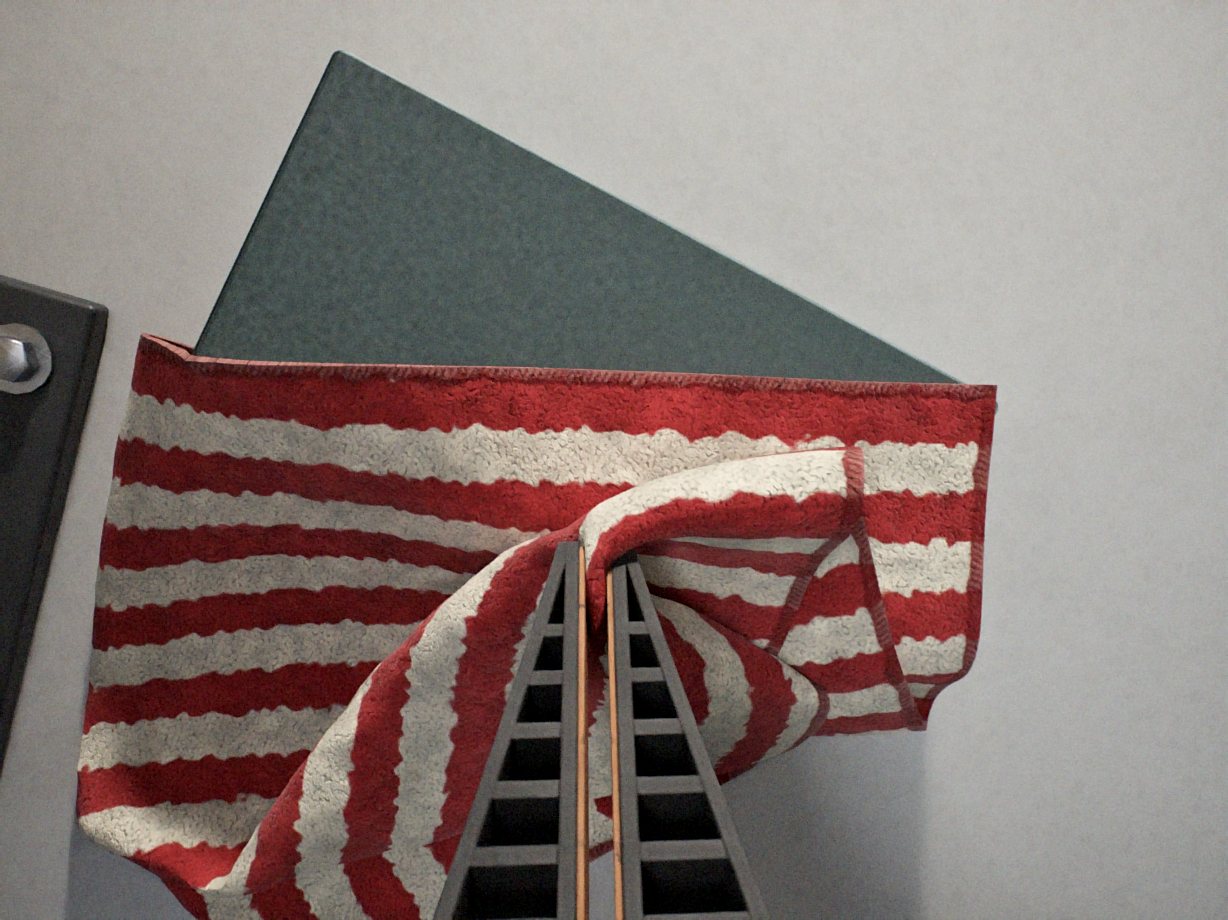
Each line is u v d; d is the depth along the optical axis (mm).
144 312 249
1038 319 270
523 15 248
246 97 244
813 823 284
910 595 228
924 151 261
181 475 229
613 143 254
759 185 259
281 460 222
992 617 281
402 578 251
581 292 216
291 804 234
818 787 283
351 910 267
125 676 255
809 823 284
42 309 237
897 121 260
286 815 234
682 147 256
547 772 154
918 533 228
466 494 218
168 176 245
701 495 179
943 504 228
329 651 260
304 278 210
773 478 180
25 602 247
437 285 213
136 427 230
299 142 206
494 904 138
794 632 225
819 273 263
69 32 238
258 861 237
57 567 255
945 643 231
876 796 285
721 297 219
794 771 281
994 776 287
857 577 220
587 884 142
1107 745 290
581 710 153
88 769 254
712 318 219
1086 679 286
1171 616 286
